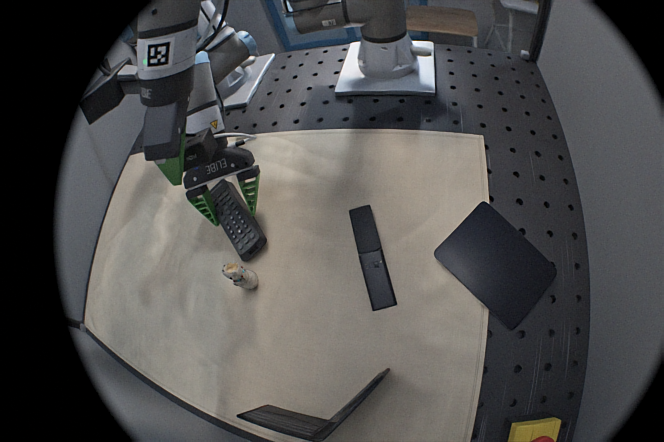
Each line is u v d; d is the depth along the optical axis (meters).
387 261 0.404
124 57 0.482
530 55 0.516
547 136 0.447
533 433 0.241
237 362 0.374
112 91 0.144
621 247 0.268
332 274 0.408
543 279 0.353
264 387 0.357
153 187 0.539
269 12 1.474
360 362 0.358
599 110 0.303
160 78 0.168
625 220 0.261
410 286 0.387
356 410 0.333
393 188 0.444
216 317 0.405
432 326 0.364
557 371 0.309
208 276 0.433
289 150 0.502
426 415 0.319
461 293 0.374
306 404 0.343
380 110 0.509
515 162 0.435
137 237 0.494
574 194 0.400
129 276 0.461
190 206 0.494
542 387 0.305
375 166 0.463
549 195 0.406
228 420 0.338
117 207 0.548
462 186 0.431
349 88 0.525
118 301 0.443
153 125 0.185
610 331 0.263
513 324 0.342
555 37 0.391
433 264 0.394
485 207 0.402
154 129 0.186
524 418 0.279
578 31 0.296
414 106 0.503
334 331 0.378
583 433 0.236
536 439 0.224
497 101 0.489
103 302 0.449
